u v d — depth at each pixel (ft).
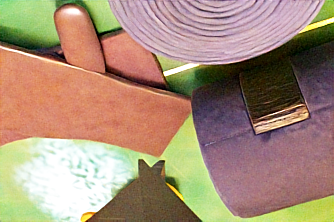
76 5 1.402
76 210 2.126
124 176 1.994
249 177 1.431
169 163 1.953
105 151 1.896
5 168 1.939
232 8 1.012
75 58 1.503
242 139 1.420
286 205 1.506
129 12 1.009
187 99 1.629
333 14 1.536
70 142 1.858
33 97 1.596
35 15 1.501
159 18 1.009
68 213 2.135
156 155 1.793
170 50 1.073
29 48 1.578
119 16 1.015
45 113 1.642
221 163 1.436
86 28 1.438
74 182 2.007
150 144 1.755
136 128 1.701
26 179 1.985
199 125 1.469
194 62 1.097
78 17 1.413
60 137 1.717
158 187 0.508
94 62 1.517
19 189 2.023
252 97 1.445
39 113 1.641
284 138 1.391
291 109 1.392
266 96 1.430
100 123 1.680
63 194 2.051
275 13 1.007
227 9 1.012
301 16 1.030
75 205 2.101
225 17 1.024
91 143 1.866
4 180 1.984
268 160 1.409
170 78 1.677
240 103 1.450
